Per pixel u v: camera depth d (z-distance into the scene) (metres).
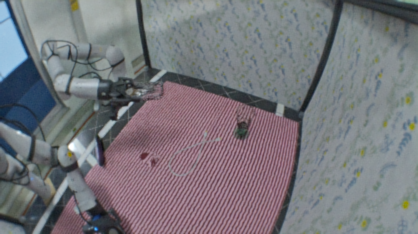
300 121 0.807
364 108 0.235
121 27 1.330
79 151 0.649
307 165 0.518
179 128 0.779
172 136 0.747
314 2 0.433
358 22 0.254
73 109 1.307
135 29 1.814
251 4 0.589
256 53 0.762
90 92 0.423
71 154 0.344
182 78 1.057
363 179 0.169
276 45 0.680
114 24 1.225
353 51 0.307
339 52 0.422
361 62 0.261
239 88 0.966
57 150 0.312
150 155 0.674
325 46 0.536
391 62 0.134
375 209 0.102
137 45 1.987
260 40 0.703
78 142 0.687
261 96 0.931
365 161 0.184
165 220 0.480
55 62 0.377
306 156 0.568
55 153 0.315
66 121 1.234
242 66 0.854
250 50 0.766
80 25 0.922
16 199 0.493
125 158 0.654
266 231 0.440
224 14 0.683
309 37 0.563
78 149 0.656
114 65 0.740
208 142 0.727
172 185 0.585
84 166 0.594
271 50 0.712
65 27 0.867
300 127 0.779
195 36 0.843
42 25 0.616
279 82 0.811
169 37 0.915
